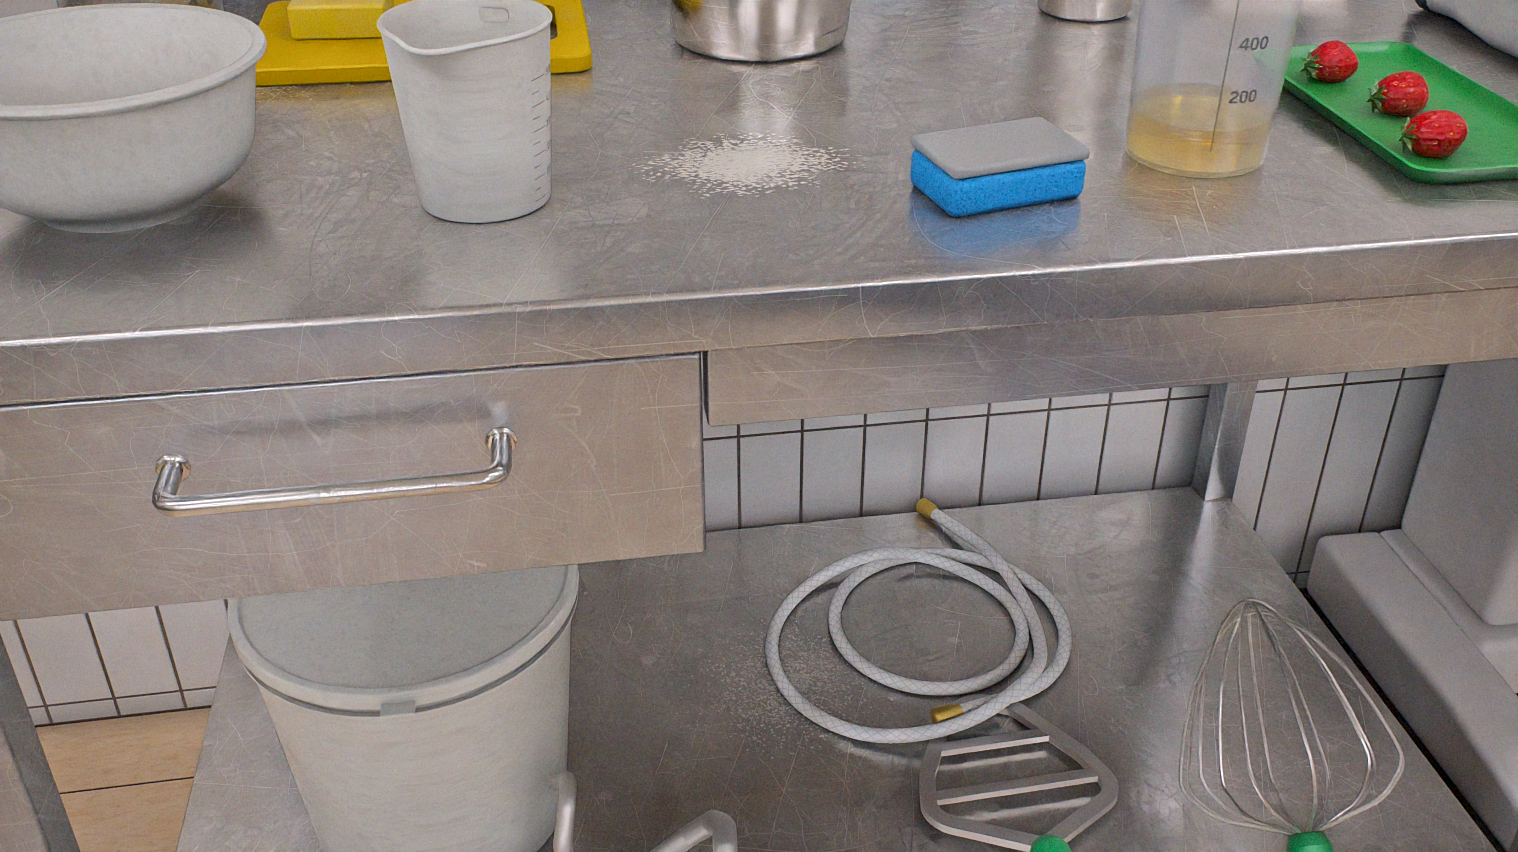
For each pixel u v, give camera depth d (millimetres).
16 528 809
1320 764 1421
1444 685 1657
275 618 1186
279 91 1064
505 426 826
